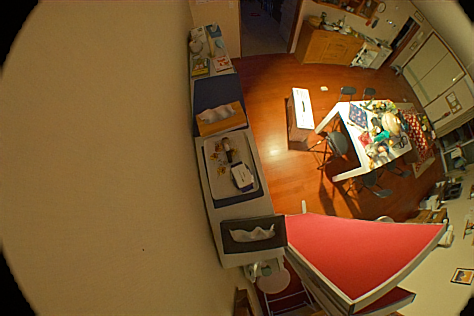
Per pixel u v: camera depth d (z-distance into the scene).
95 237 0.104
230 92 0.812
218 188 0.658
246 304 0.616
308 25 1.654
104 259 0.102
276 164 1.901
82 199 0.103
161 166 0.357
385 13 1.097
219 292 0.430
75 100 0.098
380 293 0.146
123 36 0.184
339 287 0.226
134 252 0.165
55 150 0.069
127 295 0.102
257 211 0.642
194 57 0.921
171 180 0.398
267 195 0.661
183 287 0.247
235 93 0.810
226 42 2.020
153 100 0.360
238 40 2.032
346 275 0.266
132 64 0.243
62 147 0.080
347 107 1.353
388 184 1.800
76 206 0.090
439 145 2.022
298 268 0.480
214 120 0.709
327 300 0.229
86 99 0.120
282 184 1.832
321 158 1.923
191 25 1.248
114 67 0.179
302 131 1.687
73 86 0.089
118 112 0.204
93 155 0.137
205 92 0.815
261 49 2.550
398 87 2.511
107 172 0.162
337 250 0.450
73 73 0.083
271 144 1.973
